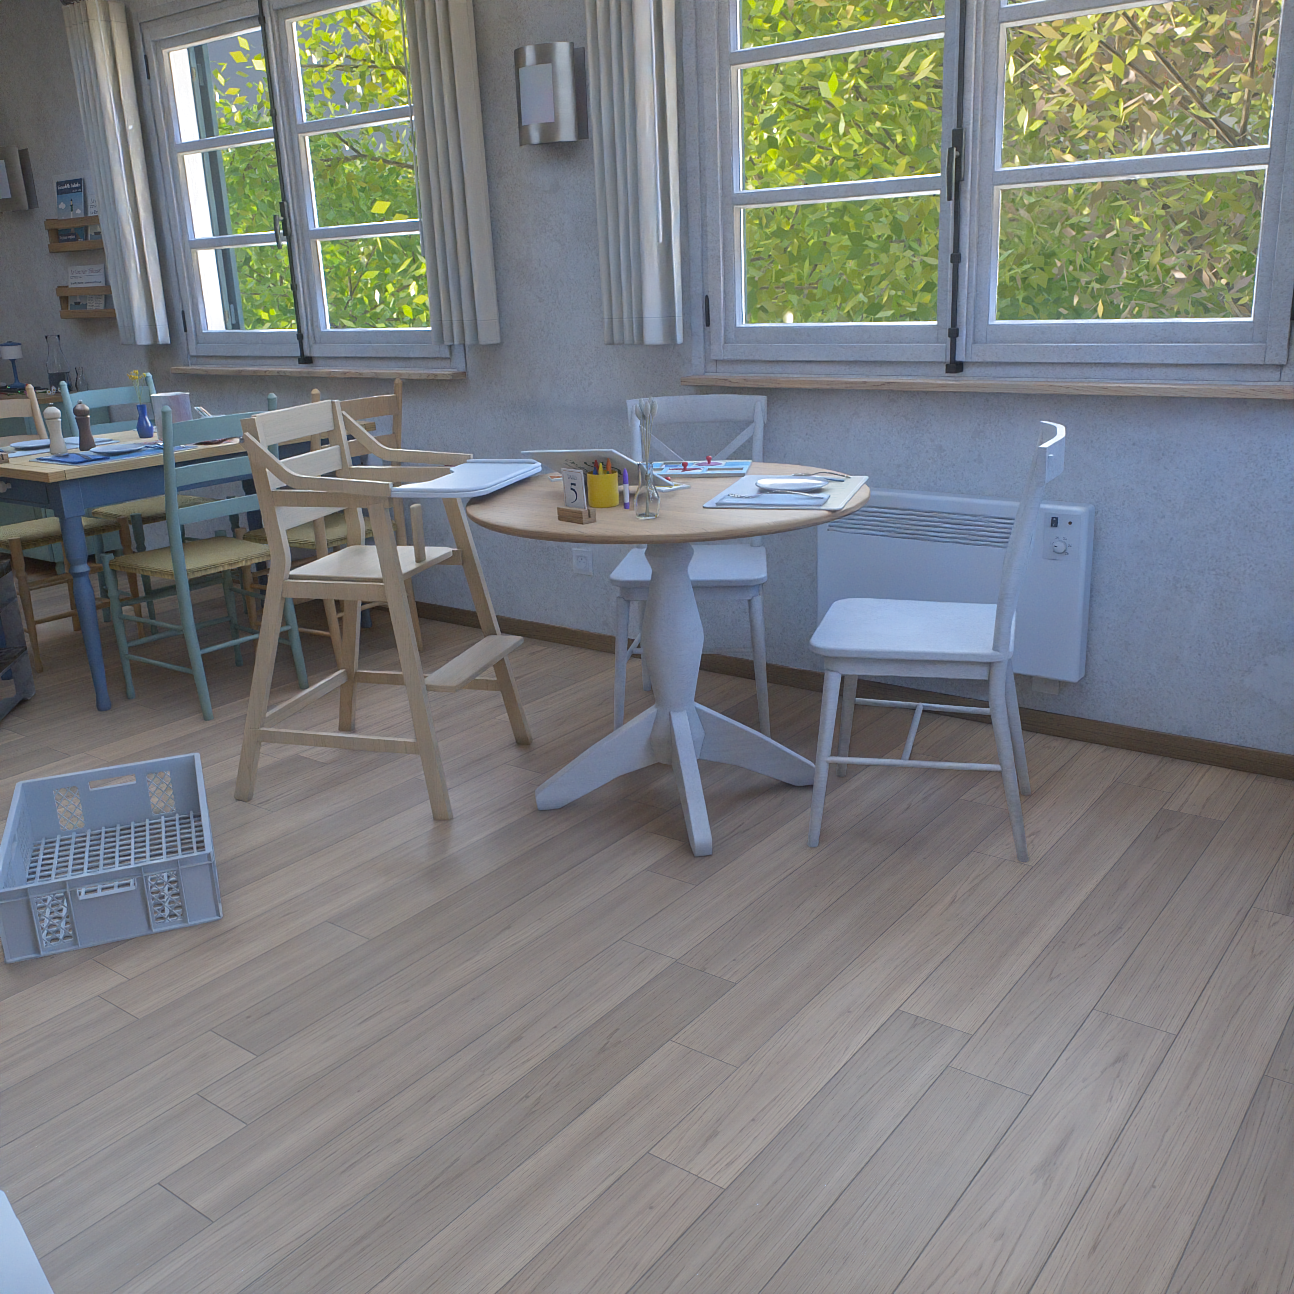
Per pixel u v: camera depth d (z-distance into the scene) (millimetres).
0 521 5701
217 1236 1674
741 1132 1830
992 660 2497
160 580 5494
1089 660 3175
